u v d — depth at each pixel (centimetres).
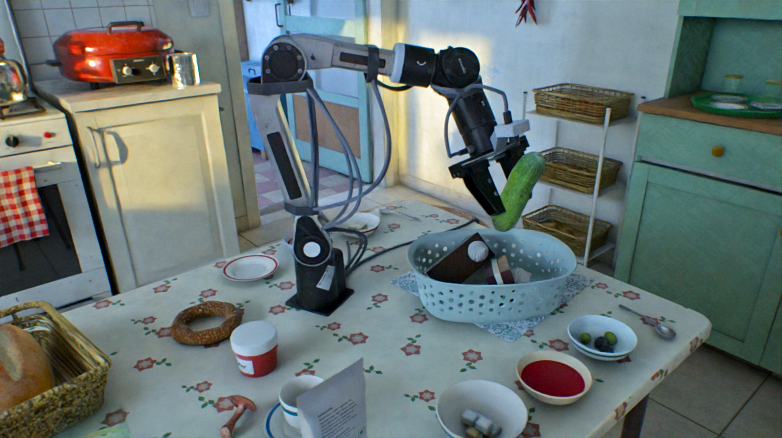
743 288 182.4
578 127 258.1
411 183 361.6
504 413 69.5
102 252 214.7
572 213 274.2
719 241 183.9
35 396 69.8
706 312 194.2
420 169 351.9
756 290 179.5
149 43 199.0
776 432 168.0
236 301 97.0
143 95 193.2
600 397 74.3
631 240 207.4
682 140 182.9
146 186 205.9
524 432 68.7
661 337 86.5
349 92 385.9
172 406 73.3
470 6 285.5
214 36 261.6
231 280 103.8
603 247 256.1
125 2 232.3
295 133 415.0
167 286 101.9
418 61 79.6
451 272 93.9
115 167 197.1
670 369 81.7
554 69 258.9
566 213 273.1
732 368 195.4
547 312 90.1
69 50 191.4
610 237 261.8
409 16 320.7
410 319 91.5
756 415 174.5
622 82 236.0
